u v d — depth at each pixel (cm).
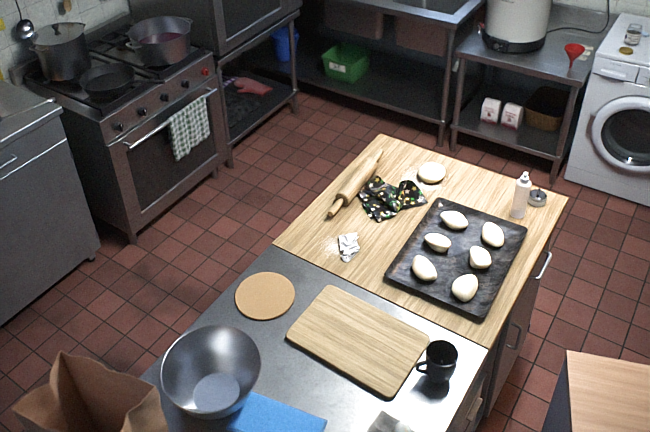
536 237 211.8
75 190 306.3
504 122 384.1
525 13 337.9
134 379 135.9
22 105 283.6
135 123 311.4
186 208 370.1
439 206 225.9
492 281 196.9
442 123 394.3
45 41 306.5
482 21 415.4
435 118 397.2
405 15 367.6
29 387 278.3
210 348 175.6
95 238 327.5
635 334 284.6
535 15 339.0
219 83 362.7
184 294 317.0
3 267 284.9
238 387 171.4
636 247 327.2
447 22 353.7
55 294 321.4
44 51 307.3
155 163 331.6
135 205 327.5
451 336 181.7
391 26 406.2
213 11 331.2
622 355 276.2
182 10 345.4
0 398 274.6
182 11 345.9
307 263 207.6
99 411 153.6
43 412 139.0
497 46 350.8
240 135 393.8
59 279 329.6
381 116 438.2
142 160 322.7
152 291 319.7
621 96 327.3
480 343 179.3
